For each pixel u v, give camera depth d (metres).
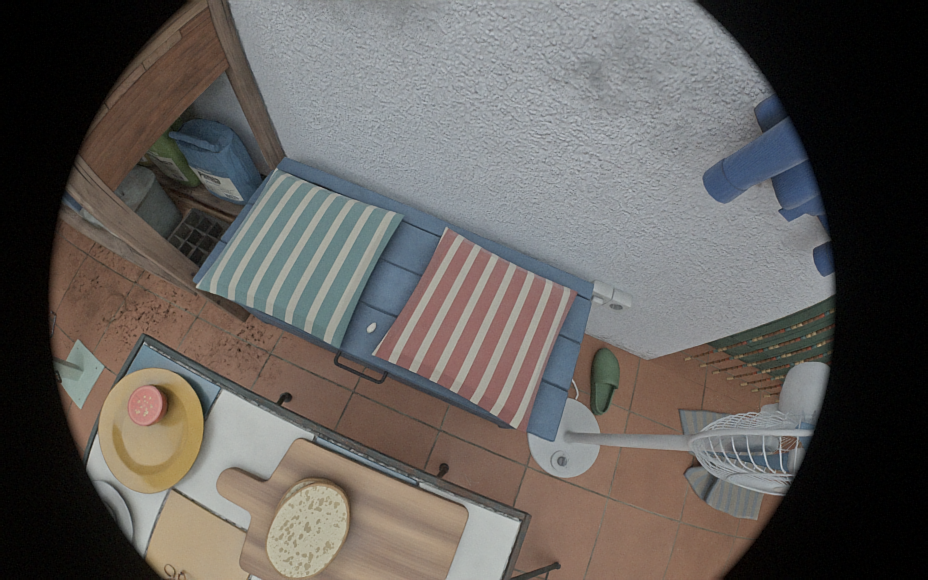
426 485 0.466
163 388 0.455
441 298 0.779
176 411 0.453
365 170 0.969
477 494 0.470
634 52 0.448
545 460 1.153
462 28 0.518
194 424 0.442
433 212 1.023
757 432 0.342
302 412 1.138
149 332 1.160
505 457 1.163
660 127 0.532
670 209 0.670
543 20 0.461
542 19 0.460
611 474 1.176
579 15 0.434
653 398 1.289
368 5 0.533
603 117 0.562
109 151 0.510
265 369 1.171
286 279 0.753
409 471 0.469
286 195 0.826
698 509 1.157
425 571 0.413
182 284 0.987
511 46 0.517
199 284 0.759
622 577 1.056
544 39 0.486
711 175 0.451
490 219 0.948
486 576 0.432
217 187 1.010
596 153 0.634
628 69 0.474
